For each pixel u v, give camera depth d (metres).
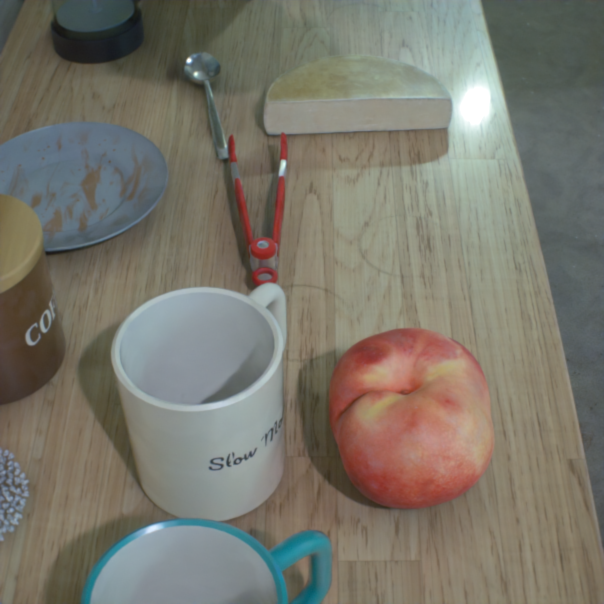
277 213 0.695
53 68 0.875
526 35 2.645
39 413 0.608
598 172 2.235
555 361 0.633
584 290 1.975
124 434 0.597
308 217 0.731
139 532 0.437
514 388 0.618
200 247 0.710
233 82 0.853
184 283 0.685
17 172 0.757
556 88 2.468
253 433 0.513
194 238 0.716
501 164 0.772
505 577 0.527
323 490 0.569
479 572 0.530
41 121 0.819
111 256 0.704
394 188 0.753
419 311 0.665
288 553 0.443
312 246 0.709
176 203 0.743
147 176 0.745
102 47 0.869
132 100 0.837
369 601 0.519
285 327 0.589
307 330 0.654
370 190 0.751
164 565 0.458
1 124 0.818
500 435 0.594
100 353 0.642
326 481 0.573
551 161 2.262
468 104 0.828
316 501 0.563
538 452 0.584
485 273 0.689
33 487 0.570
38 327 0.595
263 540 0.546
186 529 0.443
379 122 0.796
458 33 0.908
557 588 0.522
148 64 0.876
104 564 0.427
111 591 0.439
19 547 0.542
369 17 0.928
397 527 0.551
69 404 0.613
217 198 0.747
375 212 0.734
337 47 0.891
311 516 0.557
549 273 2.009
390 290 0.678
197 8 0.943
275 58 0.879
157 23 0.925
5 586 0.525
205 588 0.475
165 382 0.575
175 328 0.555
